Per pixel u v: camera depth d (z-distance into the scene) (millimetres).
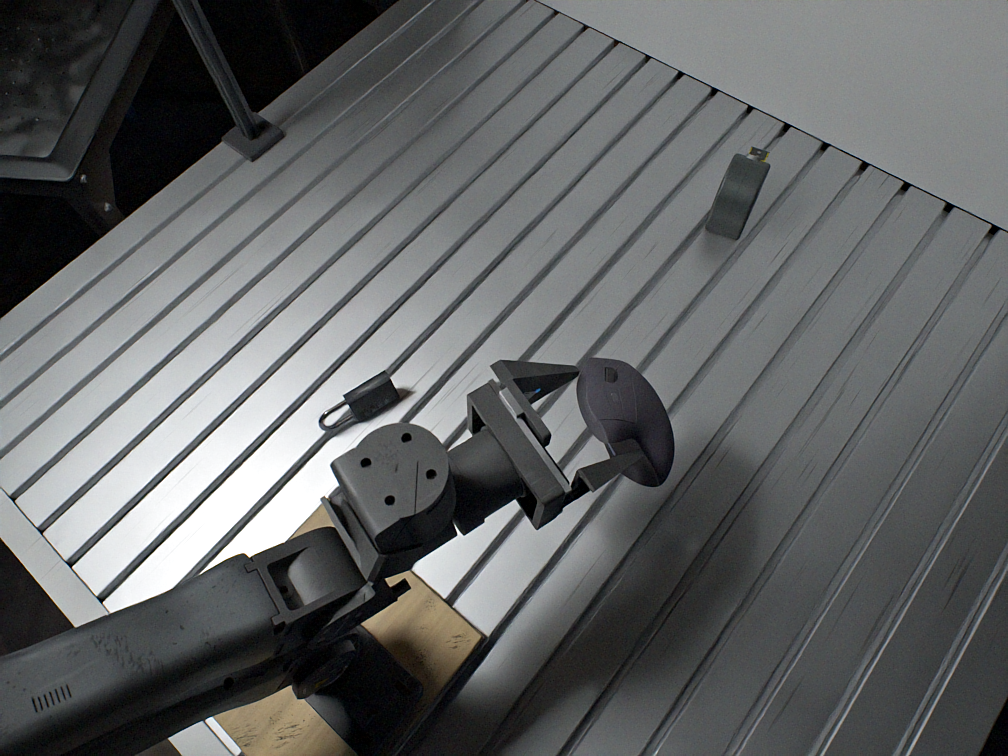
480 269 840
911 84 767
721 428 745
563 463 739
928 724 602
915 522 678
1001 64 693
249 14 2381
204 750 632
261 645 420
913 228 827
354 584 455
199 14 783
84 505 740
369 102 976
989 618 636
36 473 761
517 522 715
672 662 637
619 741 612
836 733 604
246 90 2056
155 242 890
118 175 2092
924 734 599
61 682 360
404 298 838
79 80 1120
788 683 623
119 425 779
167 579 700
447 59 1004
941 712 606
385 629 650
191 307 843
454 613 652
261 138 942
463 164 915
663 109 935
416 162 922
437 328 810
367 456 422
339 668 552
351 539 444
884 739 600
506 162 912
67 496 746
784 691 621
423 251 857
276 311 838
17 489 754
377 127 959
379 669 625
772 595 657
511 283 829
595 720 621
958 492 688
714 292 806
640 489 709
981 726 599
